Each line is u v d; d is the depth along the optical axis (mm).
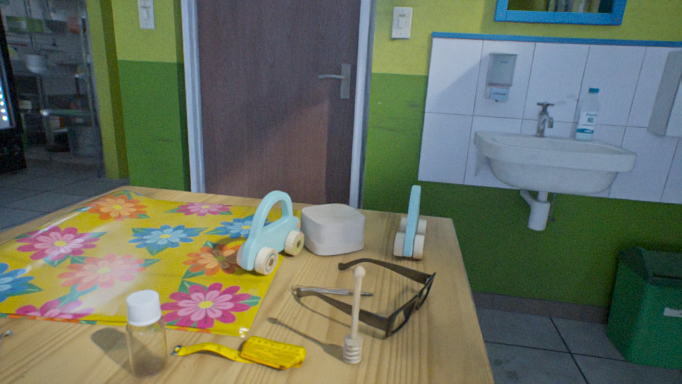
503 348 1672
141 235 717
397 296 574
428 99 1725
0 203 2975
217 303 526
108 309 499
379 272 640
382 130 1799
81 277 568
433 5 1628
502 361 1594
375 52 1713
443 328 506
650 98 1592
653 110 1594
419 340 480
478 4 1601
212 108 1982
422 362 443
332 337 477
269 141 1983
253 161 2026
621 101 1611
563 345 1712
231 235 739
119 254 642
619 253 1710
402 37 1673
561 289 1873
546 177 1367
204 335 467
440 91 1708
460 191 1820
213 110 1984
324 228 671
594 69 1594
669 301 1514
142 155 2019
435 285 610
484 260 1892
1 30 3390
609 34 1560
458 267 671
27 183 3473
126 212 810
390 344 470
